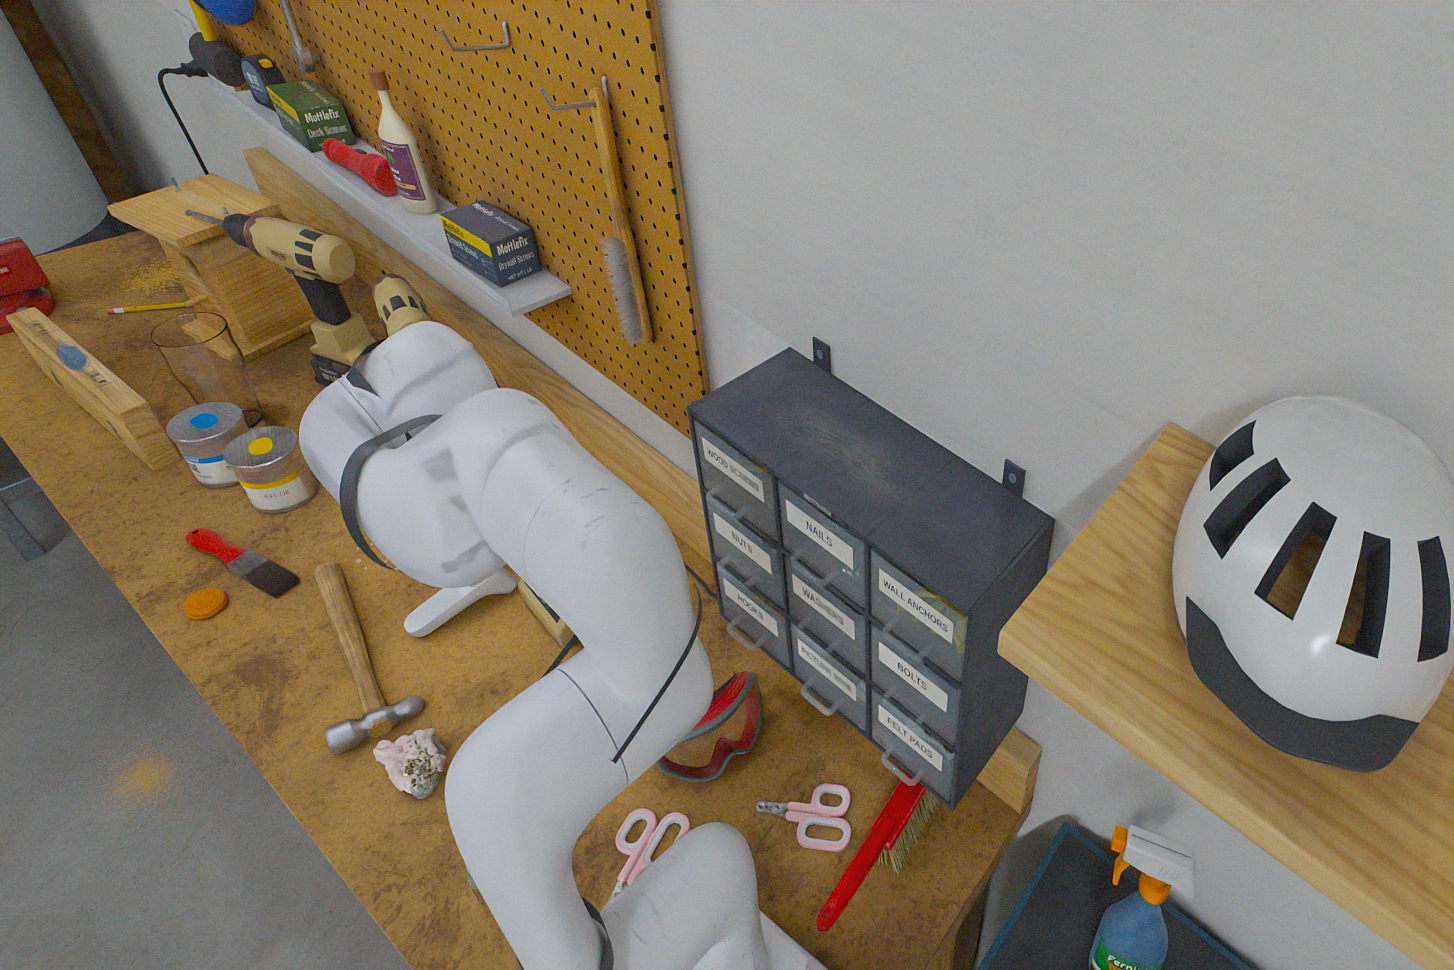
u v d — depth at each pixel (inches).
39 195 78.60
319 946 66.26
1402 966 33.15
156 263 60.85
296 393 54.12
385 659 42.18
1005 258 28.90
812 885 38.07
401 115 48.77
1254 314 24.50
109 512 45.38
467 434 19.05
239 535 45.81
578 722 18.69
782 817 40.05
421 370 20.53
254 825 71.59
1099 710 19.28
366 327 59.94
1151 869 30.43
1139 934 32.75
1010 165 27.09
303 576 44.71
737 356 41.24
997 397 32.12
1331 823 18.04
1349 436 18.59
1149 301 26.35
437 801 37.77
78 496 45.75
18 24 89.99
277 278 55.95
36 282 54.44
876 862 39.33
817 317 36.29
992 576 30.29
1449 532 17.84
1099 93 24.23
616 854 37.52
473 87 42.65
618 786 19.76
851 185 31.60
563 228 43.73
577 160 40.07
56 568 85.15
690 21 32.69
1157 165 24.19
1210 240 24.27
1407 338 22.28
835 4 28.28
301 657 41.46
